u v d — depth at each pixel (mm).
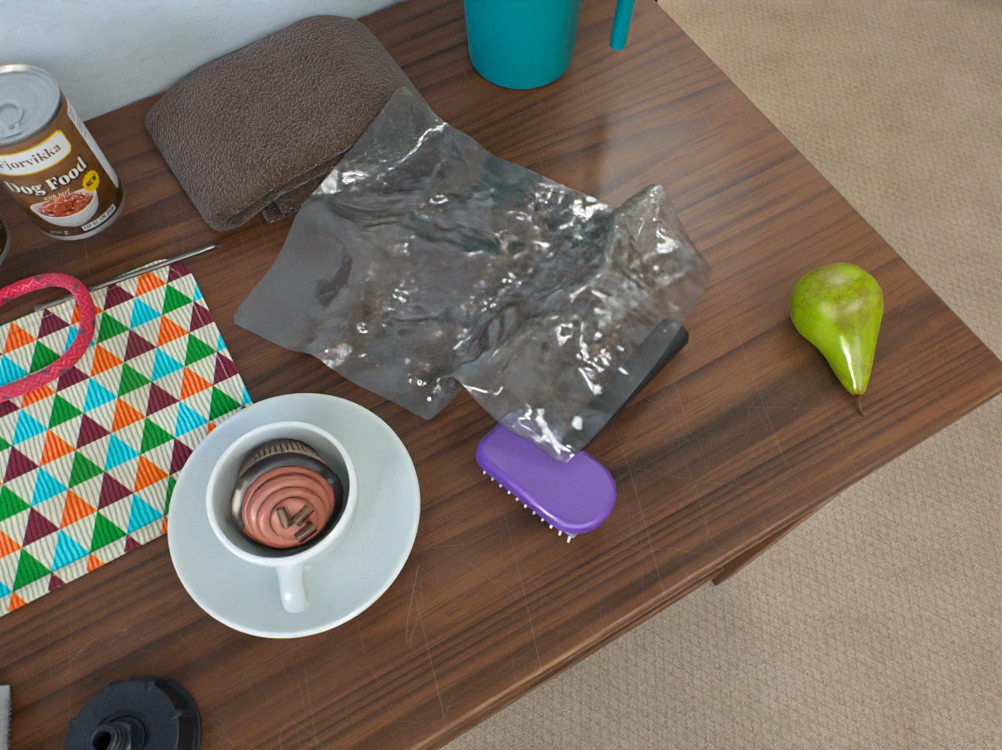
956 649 1154
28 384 553
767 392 566
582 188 649
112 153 664
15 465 536
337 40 662
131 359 573
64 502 525
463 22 737
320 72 644
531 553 514
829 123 1612
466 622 494
